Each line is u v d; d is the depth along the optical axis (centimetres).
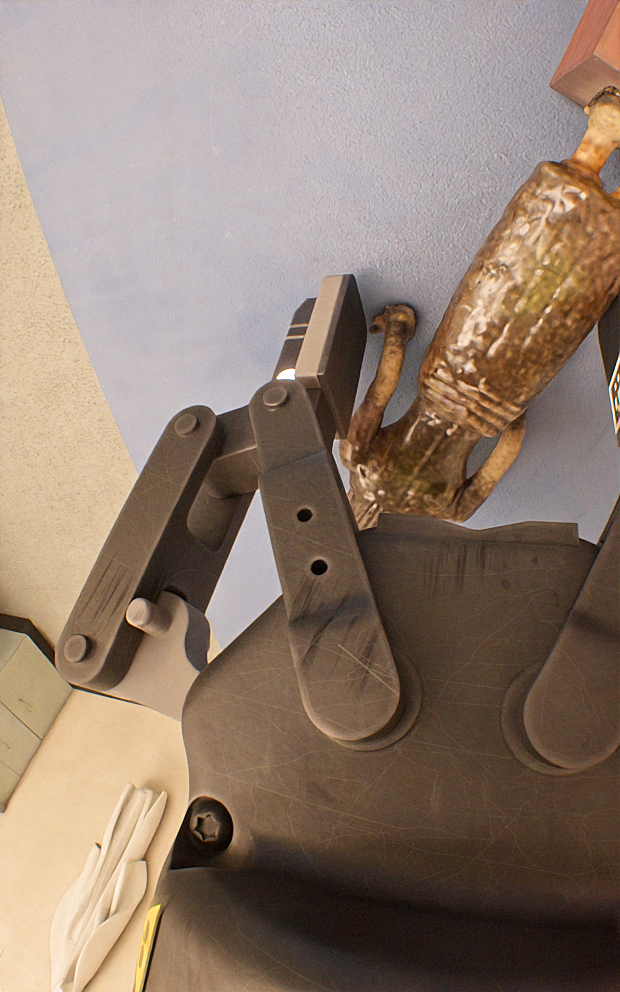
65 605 212.5
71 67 9.9
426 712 6.0
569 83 7.1
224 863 5.6
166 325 14.6
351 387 11.6
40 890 160.1
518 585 6.5
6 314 121.1
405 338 11.9
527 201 8.0
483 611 6.5
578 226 7.8
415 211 10.9
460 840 5.1
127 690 8.0
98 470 150.2
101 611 8.1
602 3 5.4
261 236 12.2
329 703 5.6
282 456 8.7
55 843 178.6
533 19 7.3
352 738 5.3
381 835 5.4
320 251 12.1
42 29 9.2
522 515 15.7
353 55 8.9
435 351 10.4
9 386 137.6
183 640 8.2
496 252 8.7
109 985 127.5
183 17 8.8
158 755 212.4
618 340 9.1
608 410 12.7
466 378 10.2
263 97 9.9
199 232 12.5
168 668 8.0
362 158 10.4
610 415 12.8
